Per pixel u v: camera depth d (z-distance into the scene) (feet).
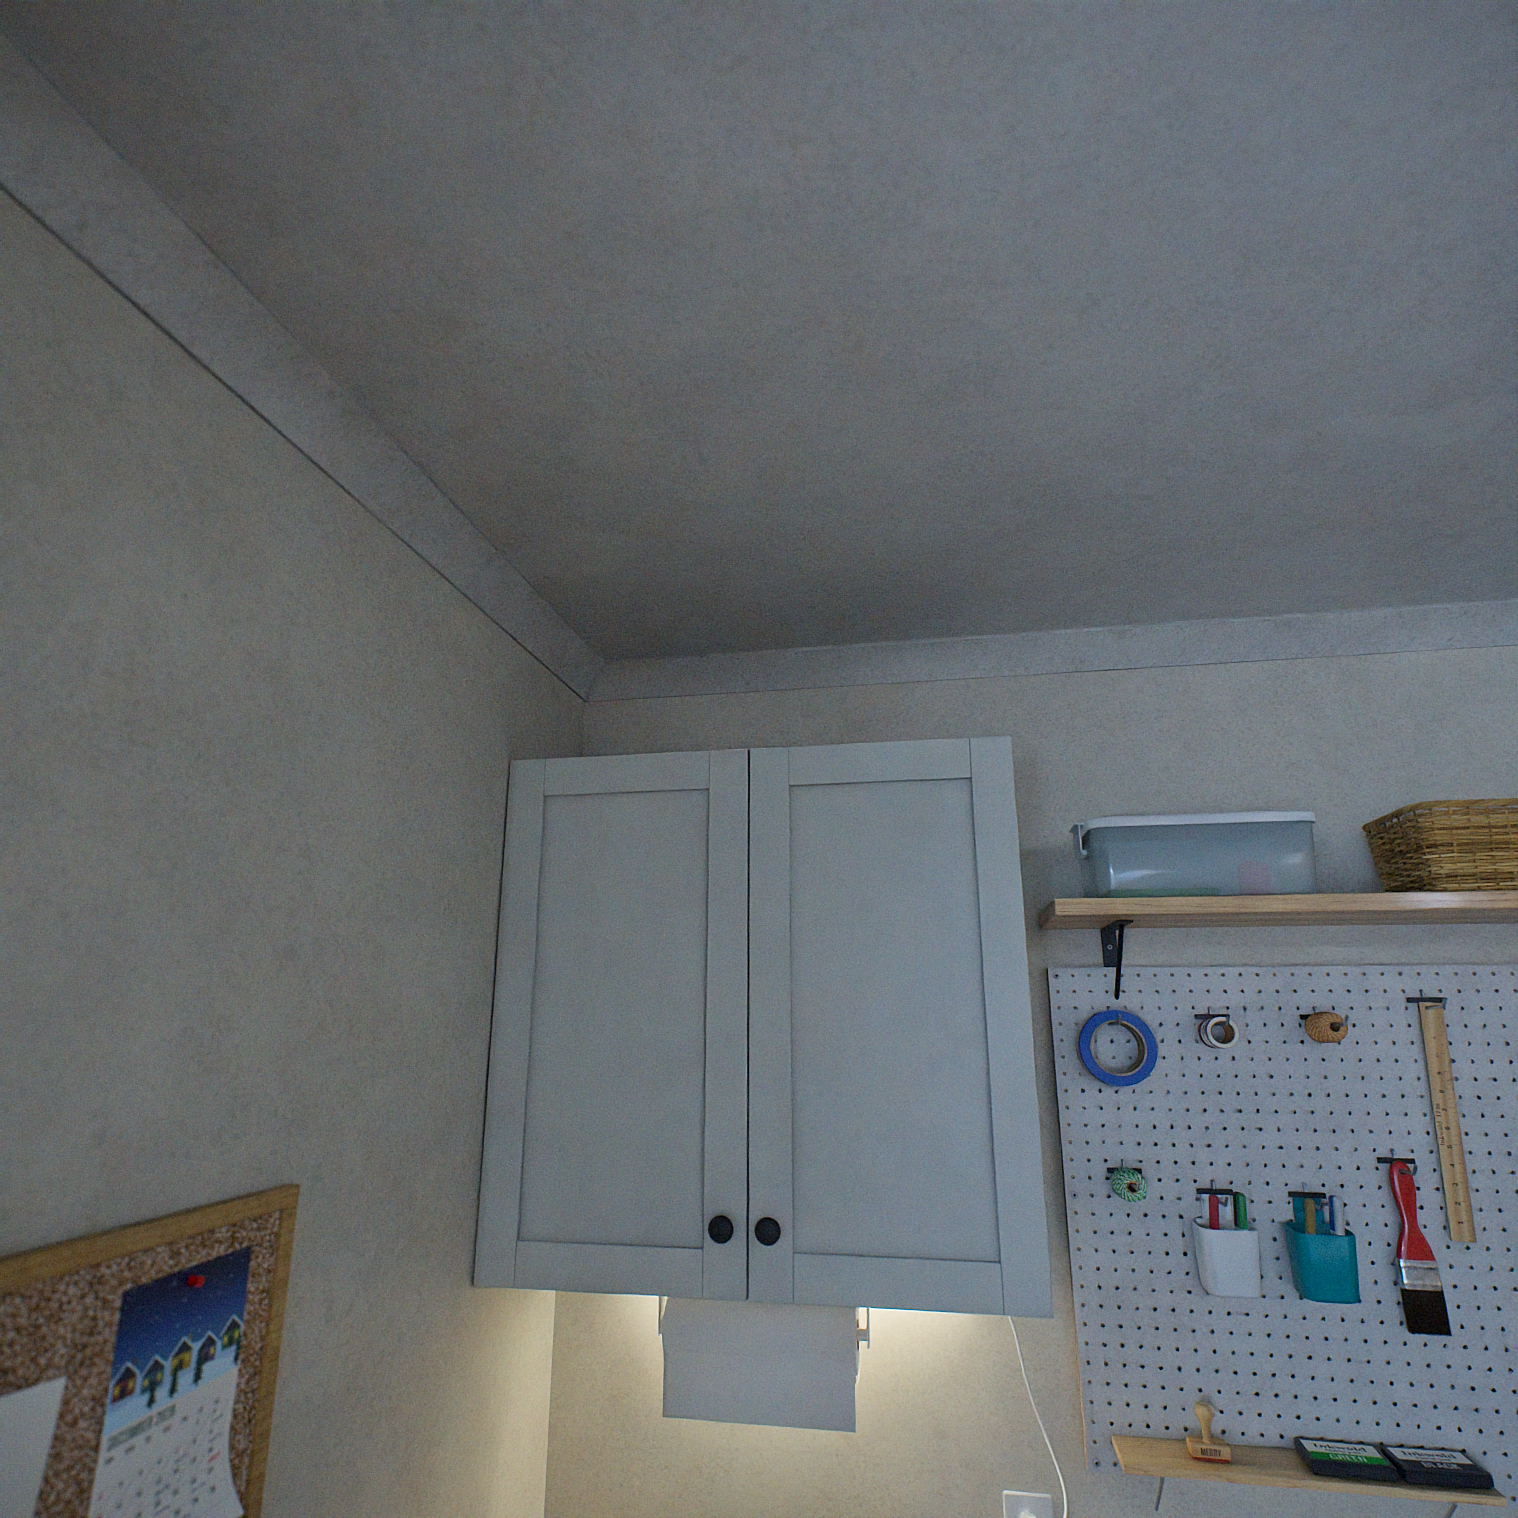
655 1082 4.515
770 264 2.869
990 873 4.451
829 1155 4.291
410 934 4.047
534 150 2.495
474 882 4.629
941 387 3.428
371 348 3.233
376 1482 3.641
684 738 6.042
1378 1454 4.286
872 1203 4.208
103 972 2.560
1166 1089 4.954
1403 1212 4.571
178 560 2.886
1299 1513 4.480
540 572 4.857
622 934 4.729
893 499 4.168
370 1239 3.671
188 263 2.799
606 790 4.913
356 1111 3.621
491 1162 4.535
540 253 2.830
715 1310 4.620
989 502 4.192
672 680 6.078
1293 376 3.371
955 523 4.371
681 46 2.228
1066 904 4.604
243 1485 2.919
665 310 3.056
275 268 2.890
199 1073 2.871
